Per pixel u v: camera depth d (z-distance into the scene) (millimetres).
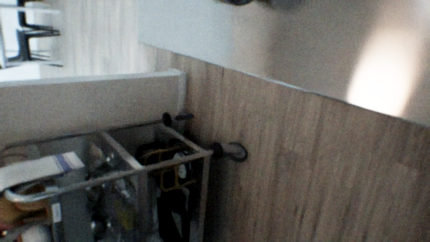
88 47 3408
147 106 1825
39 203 1112
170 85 1879
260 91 1448
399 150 995
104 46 3004
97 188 1573
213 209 1905
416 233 989
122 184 1387
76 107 1569
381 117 1025
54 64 4410
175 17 368
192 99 1912
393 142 1006
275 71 259
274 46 256
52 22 4624
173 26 374
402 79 182
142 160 1636
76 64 3895
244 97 1540
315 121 1233
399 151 995
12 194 1018
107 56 2977
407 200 997
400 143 989
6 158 1440
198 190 1534
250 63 281
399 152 996
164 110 1909
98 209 1839
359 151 1104
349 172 1147
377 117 1036
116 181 1445
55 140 1485
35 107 1449
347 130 1129
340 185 1184
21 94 1396
